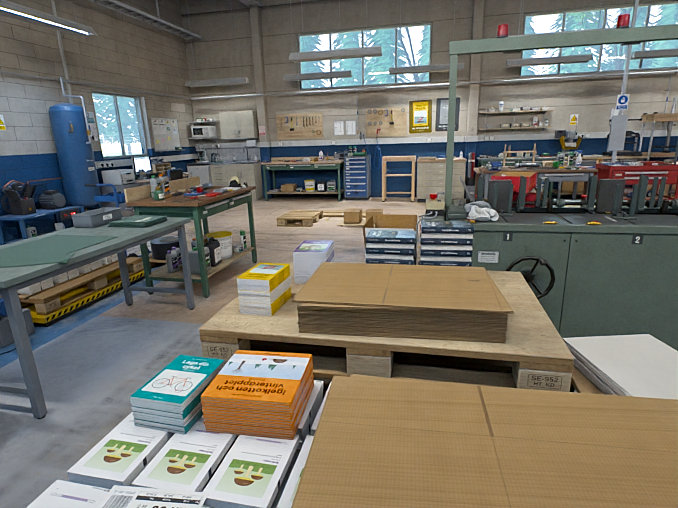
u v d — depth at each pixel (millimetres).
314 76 8888
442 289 1423
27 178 6186
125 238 2760
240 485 867
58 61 6633
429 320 1304
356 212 6771
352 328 1361
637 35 2390
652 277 2278
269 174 10150
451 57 2634
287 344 1632
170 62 9429
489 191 2747
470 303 1300
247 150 10222
